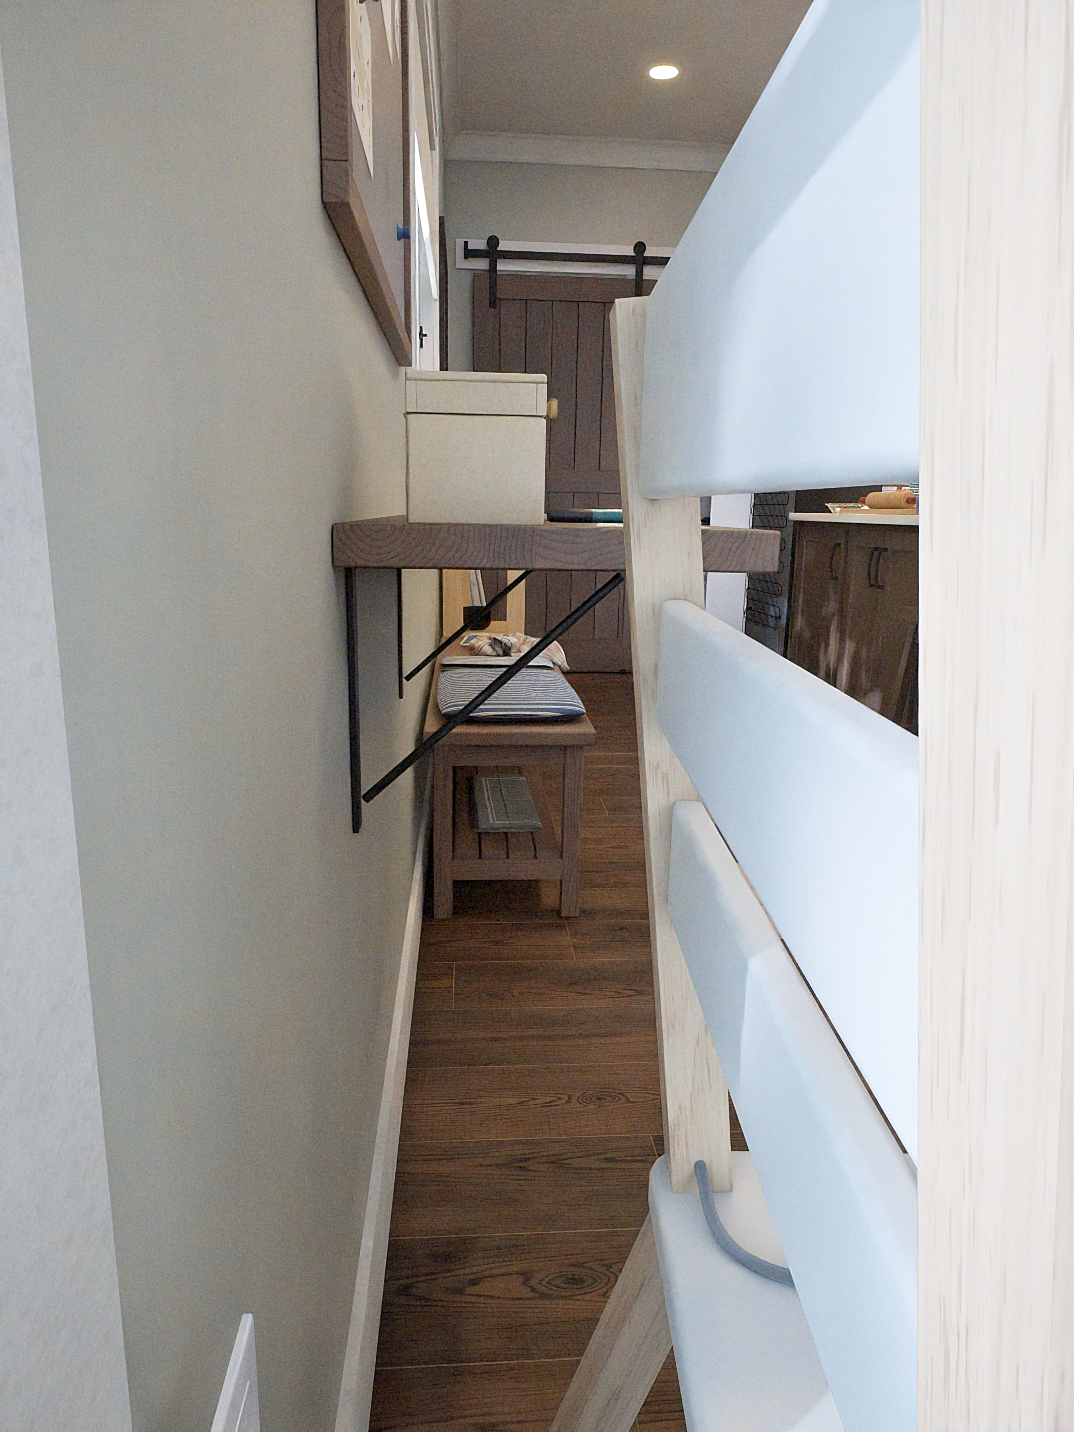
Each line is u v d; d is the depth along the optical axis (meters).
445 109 4.144
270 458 0.525
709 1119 0.455
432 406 0.783
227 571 0.431
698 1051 0.447
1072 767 0.073
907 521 2.990
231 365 0.437
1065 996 0.078
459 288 4.818
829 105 0.141
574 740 1.976
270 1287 0.530
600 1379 0.513
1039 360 0.073
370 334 1.075
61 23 0.253
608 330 4.862
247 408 0.470
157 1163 0.334
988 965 0.091
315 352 0.682
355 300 0.928
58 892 0.211
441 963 1.891
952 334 0.087
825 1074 0.215
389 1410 0.956
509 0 3.403
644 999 1.767
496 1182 1.281
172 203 0.349
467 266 4.780
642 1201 1.251
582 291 4.800
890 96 0.117
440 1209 1.230
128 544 0.304
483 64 3.899
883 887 0.145
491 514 0.806
